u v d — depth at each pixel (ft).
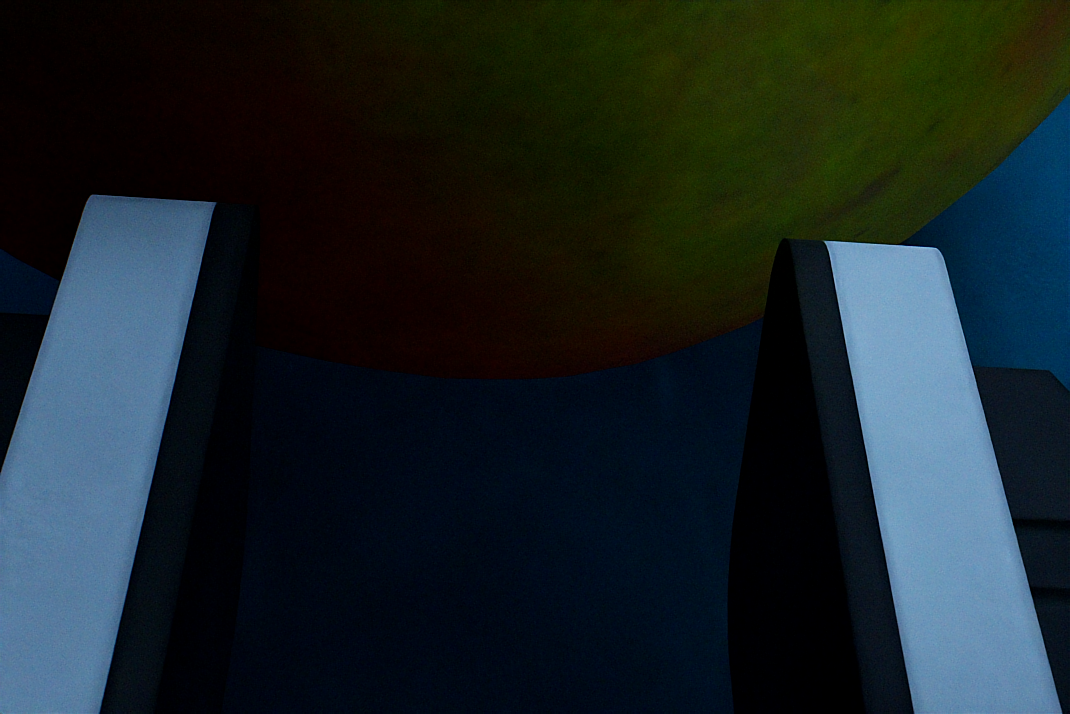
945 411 0.316
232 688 0.697
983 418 0.316
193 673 0.295
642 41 0.399
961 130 0.482
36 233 0.451
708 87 0.413
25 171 0.423
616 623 0.706
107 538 0.271
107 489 0.278
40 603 0.260
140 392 0.295
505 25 0.386
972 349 0.722
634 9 0.393
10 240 0.466
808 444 0.317
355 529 0.705
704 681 0.705
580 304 0.457
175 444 0.287
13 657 0.253
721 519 0.711
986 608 0.283
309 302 0.449
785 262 0.350
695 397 0.715
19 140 0.414
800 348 0.330
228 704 0.697
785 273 0.349
